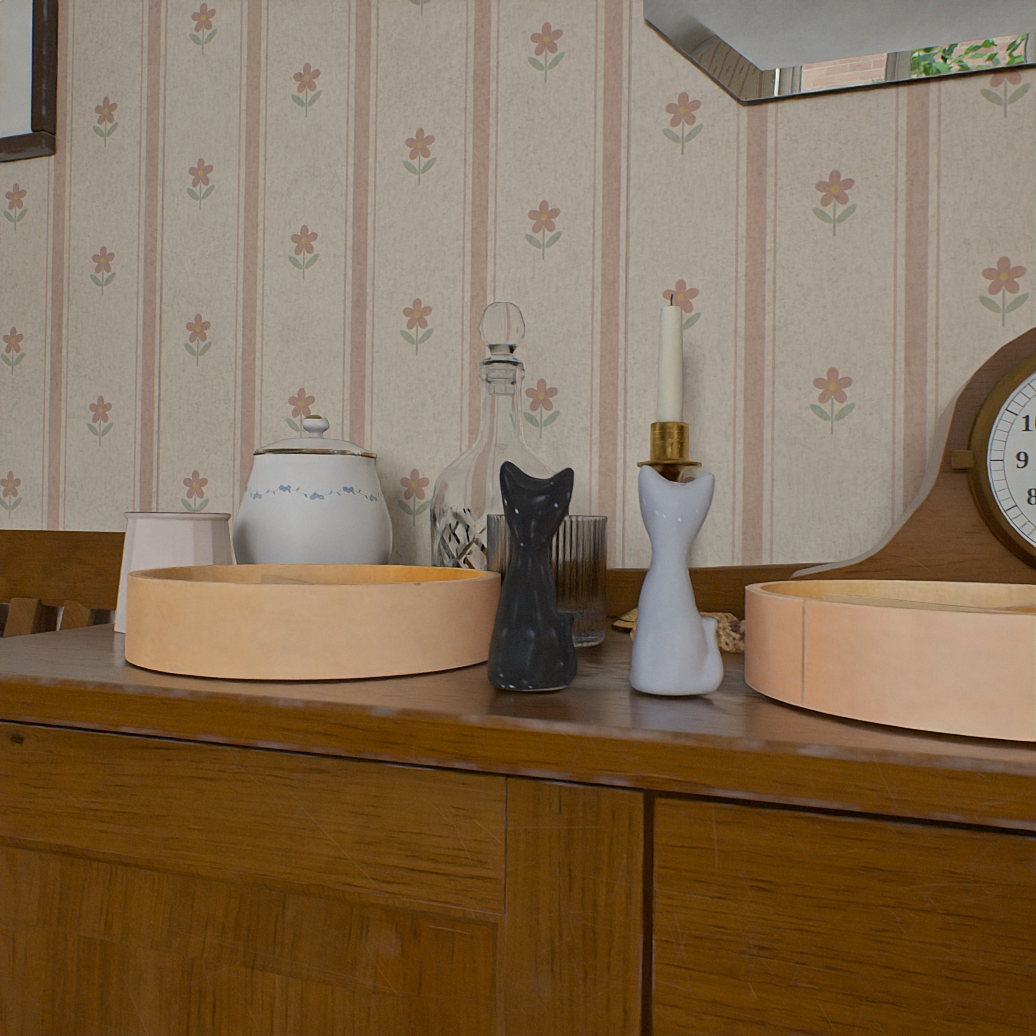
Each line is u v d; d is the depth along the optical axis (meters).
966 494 0.597
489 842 0.413
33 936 0.497
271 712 0.434
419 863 0.423
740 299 0.828
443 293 0.922
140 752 0.475
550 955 0.403
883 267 0.790
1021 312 0.755
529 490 0.464
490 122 0.908
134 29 1.050
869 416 0.792
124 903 0.483
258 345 0.991
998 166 0.762
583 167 0.877
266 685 0.465
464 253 0.915
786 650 0.430
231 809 0.457
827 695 0.406
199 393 1.015
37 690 0.479
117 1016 0.479
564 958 0.400
